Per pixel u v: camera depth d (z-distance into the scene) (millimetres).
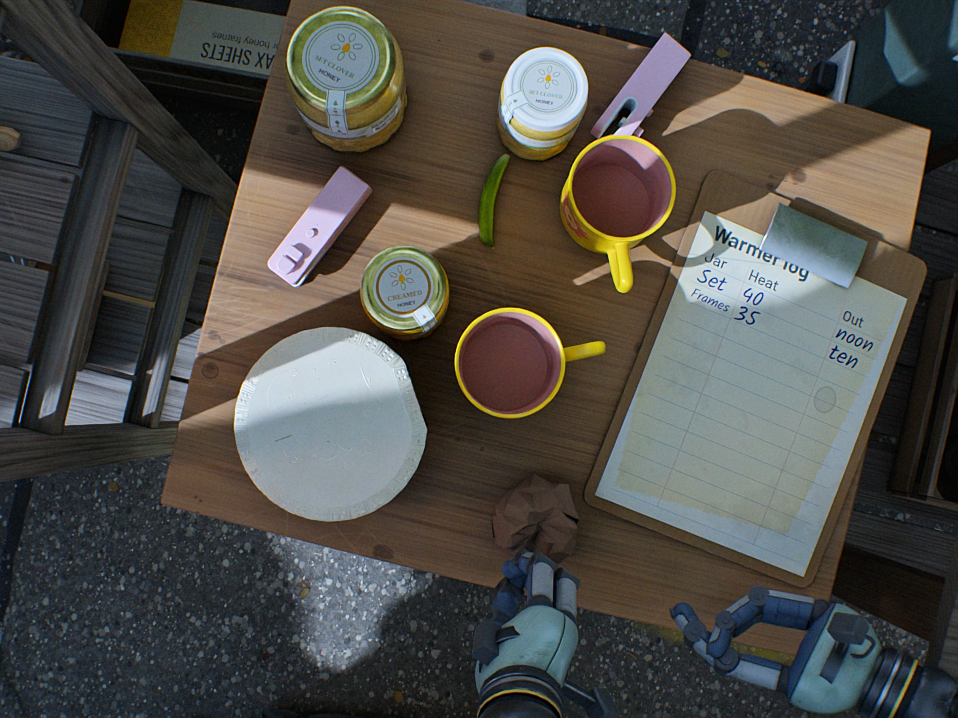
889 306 1042
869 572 1286
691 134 1045
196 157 1235
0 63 978
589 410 1037
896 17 1189
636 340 1040
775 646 1037
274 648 1827
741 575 1038
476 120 1040
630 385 1035
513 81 909
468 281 1037
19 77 979
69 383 1009
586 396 1038
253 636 1827
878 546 1634
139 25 1796
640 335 1040
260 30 1800
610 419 1038
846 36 1871
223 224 1719
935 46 1048
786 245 1032
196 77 1667
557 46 1043
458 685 1833
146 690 1820
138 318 1335
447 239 1037
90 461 1116
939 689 846
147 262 1337
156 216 1338
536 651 819
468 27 1042
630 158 994
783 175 1046
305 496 903
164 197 1339
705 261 1038
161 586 1825
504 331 1024
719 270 1038
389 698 1830
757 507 1035
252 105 1786
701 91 1046
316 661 1828
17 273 975
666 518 1032
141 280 1336
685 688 1842
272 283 1033
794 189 1046
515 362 1023
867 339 1040
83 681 1818
